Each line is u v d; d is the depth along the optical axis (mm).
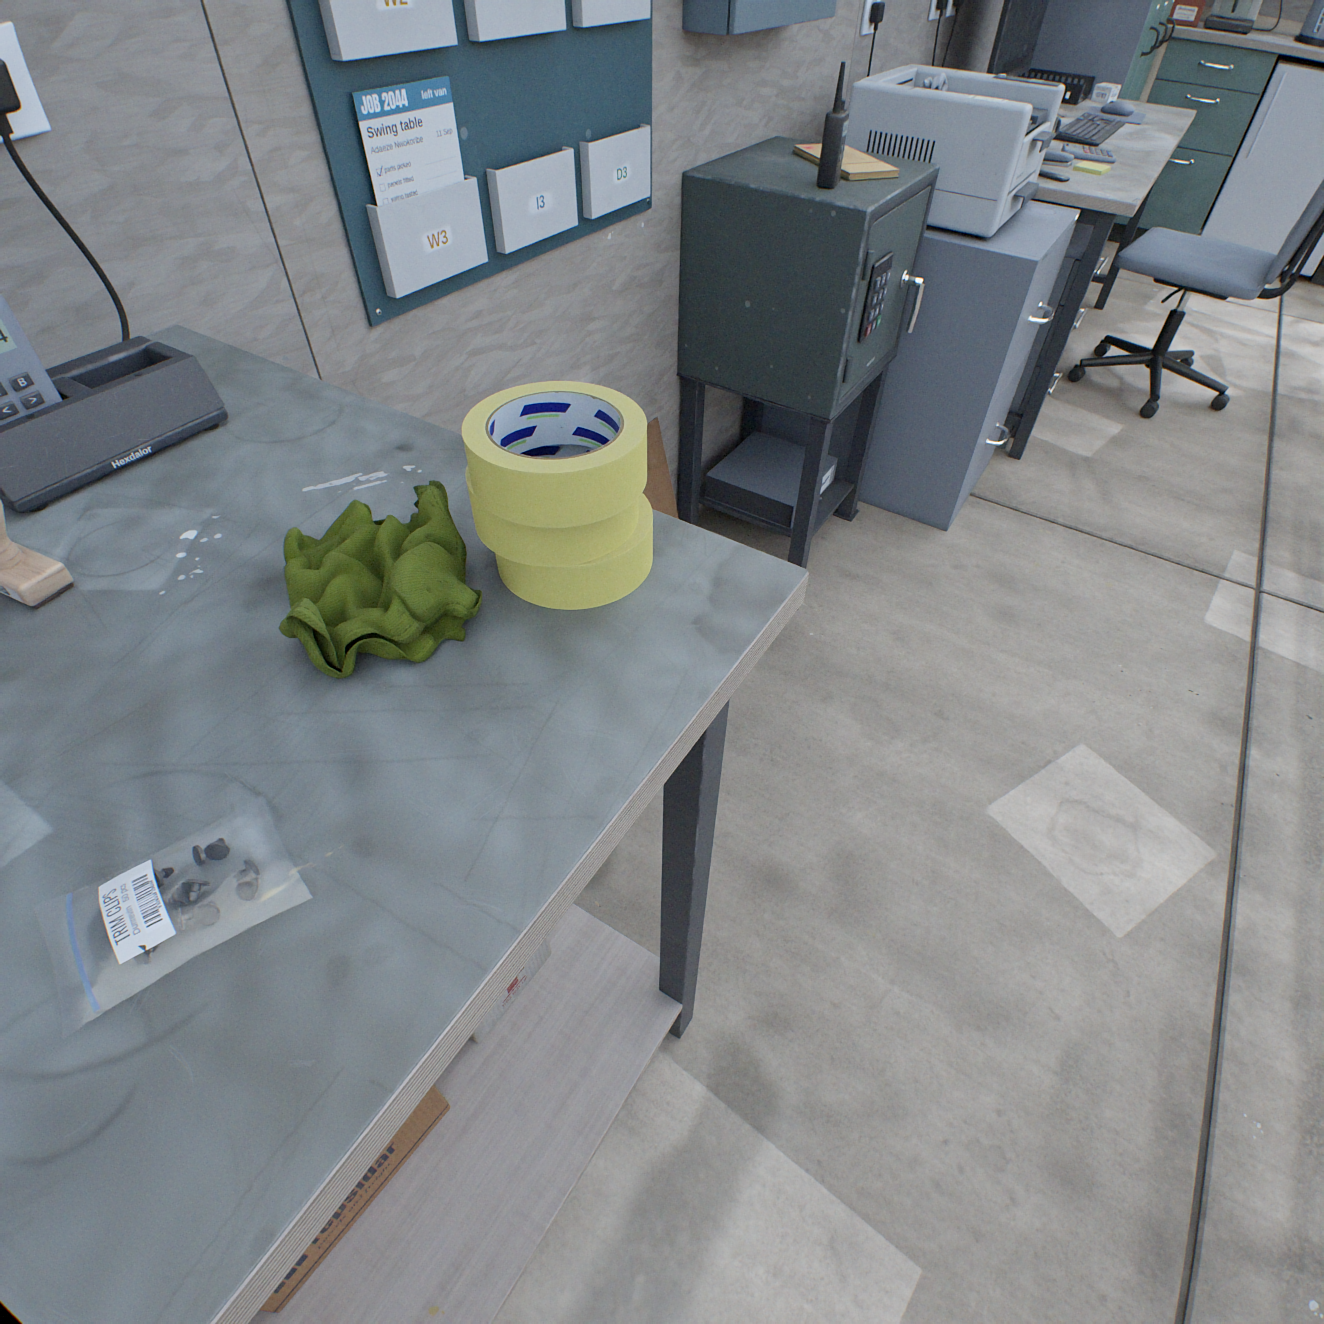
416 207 929
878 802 1452
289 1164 269
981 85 1742
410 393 1069
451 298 1064
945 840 1397
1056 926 1285
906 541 2046
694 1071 1107
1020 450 2348
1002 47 2223
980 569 1972
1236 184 3567
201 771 387
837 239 1337
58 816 365
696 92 1356
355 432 628
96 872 345
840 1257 958
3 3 548
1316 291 3596
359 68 818
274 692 426
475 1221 854
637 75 1197
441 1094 896
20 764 385
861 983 1207
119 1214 256
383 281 951
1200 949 1263
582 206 1209
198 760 391
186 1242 252
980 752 1546
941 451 1950
